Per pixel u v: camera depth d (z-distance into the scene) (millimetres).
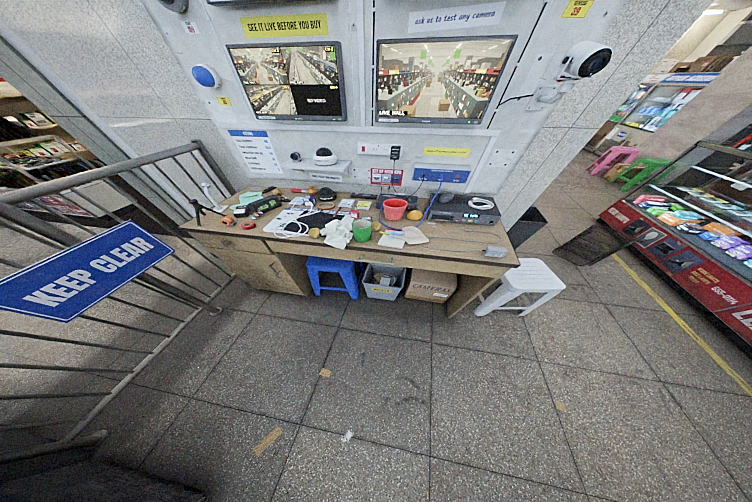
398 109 739
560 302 1442
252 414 971
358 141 920
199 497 732
